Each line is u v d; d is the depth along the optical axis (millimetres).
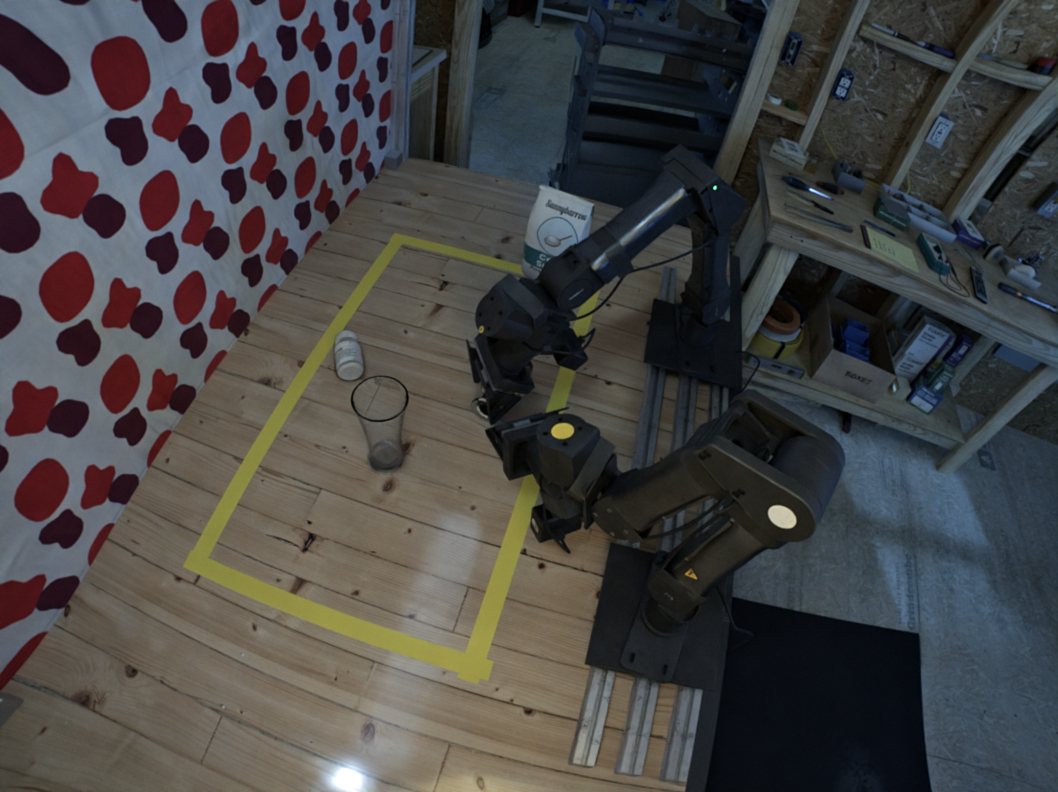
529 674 727
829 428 2181
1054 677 1589
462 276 1190
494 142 3181
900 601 1724
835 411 2246
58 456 598
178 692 620
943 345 1870
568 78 4040
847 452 2117
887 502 1990
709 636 754
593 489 672
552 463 662
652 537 625
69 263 543
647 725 672
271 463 862
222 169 788
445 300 1139
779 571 1756
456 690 700
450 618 761
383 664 706
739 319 1247
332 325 1057
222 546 763
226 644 677
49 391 561
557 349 888
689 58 2012
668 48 1956
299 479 853
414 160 1461
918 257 1528
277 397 939
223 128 749
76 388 609
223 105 725
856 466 2079
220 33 646
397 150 1429
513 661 736
